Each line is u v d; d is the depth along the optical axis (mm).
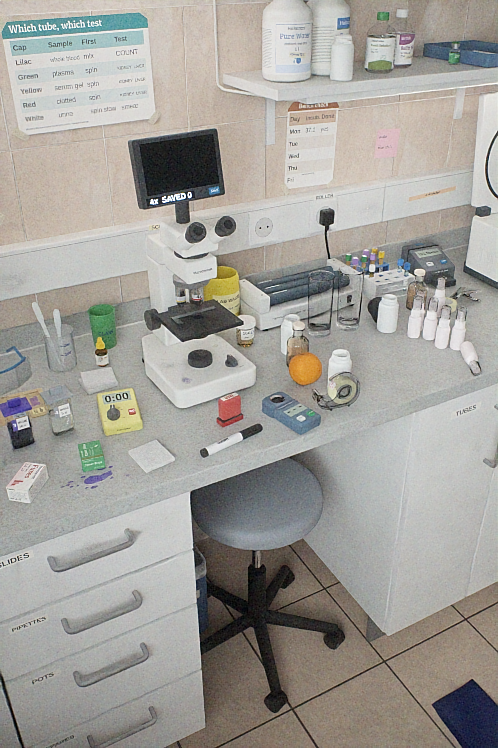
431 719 1825
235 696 1884
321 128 1773
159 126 1576
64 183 1533
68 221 1576
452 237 2164
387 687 1904
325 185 1862
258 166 1741
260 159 1735
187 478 1267
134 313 1755
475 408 1624
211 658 1986
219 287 1694
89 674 1412
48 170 1504
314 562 2291
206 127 1630
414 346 1660
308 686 1908
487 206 1937
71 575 1267
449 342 1676
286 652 2001
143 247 1653
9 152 1450
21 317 1628
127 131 1547
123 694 1492
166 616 1450
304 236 1860
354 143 1845
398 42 1601
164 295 1506
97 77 1461
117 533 1274
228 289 1701
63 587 1271
